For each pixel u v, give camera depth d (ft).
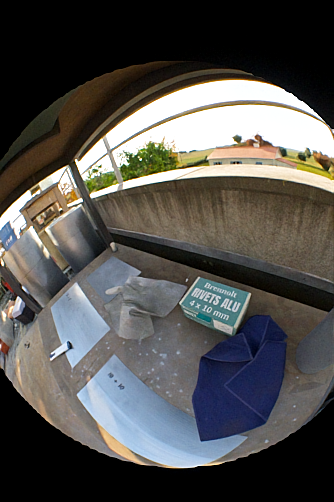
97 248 2.898
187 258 2.266
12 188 0.866
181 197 1.567
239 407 0.592
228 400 0.660
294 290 1.363
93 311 1.544
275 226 1.123
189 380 0.844
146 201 1.960
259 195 1.041
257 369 0.763
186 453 0.323
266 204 1.053
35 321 2.562
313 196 0.694
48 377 1.385
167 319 1.280
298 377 0.582
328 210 0.682
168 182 1.460
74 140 1.115
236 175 1.017
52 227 2.068
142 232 2.595
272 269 1.399
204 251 1.902
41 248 2.071
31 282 1.833
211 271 2.115
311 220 0.849
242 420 0.500
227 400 0.662
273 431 0.288
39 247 2.006
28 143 0.185
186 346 1.054
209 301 1.057
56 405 0.920
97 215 2.331
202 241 1.845
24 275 1.694
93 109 0.596
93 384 0.876
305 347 0.618
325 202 0.642
